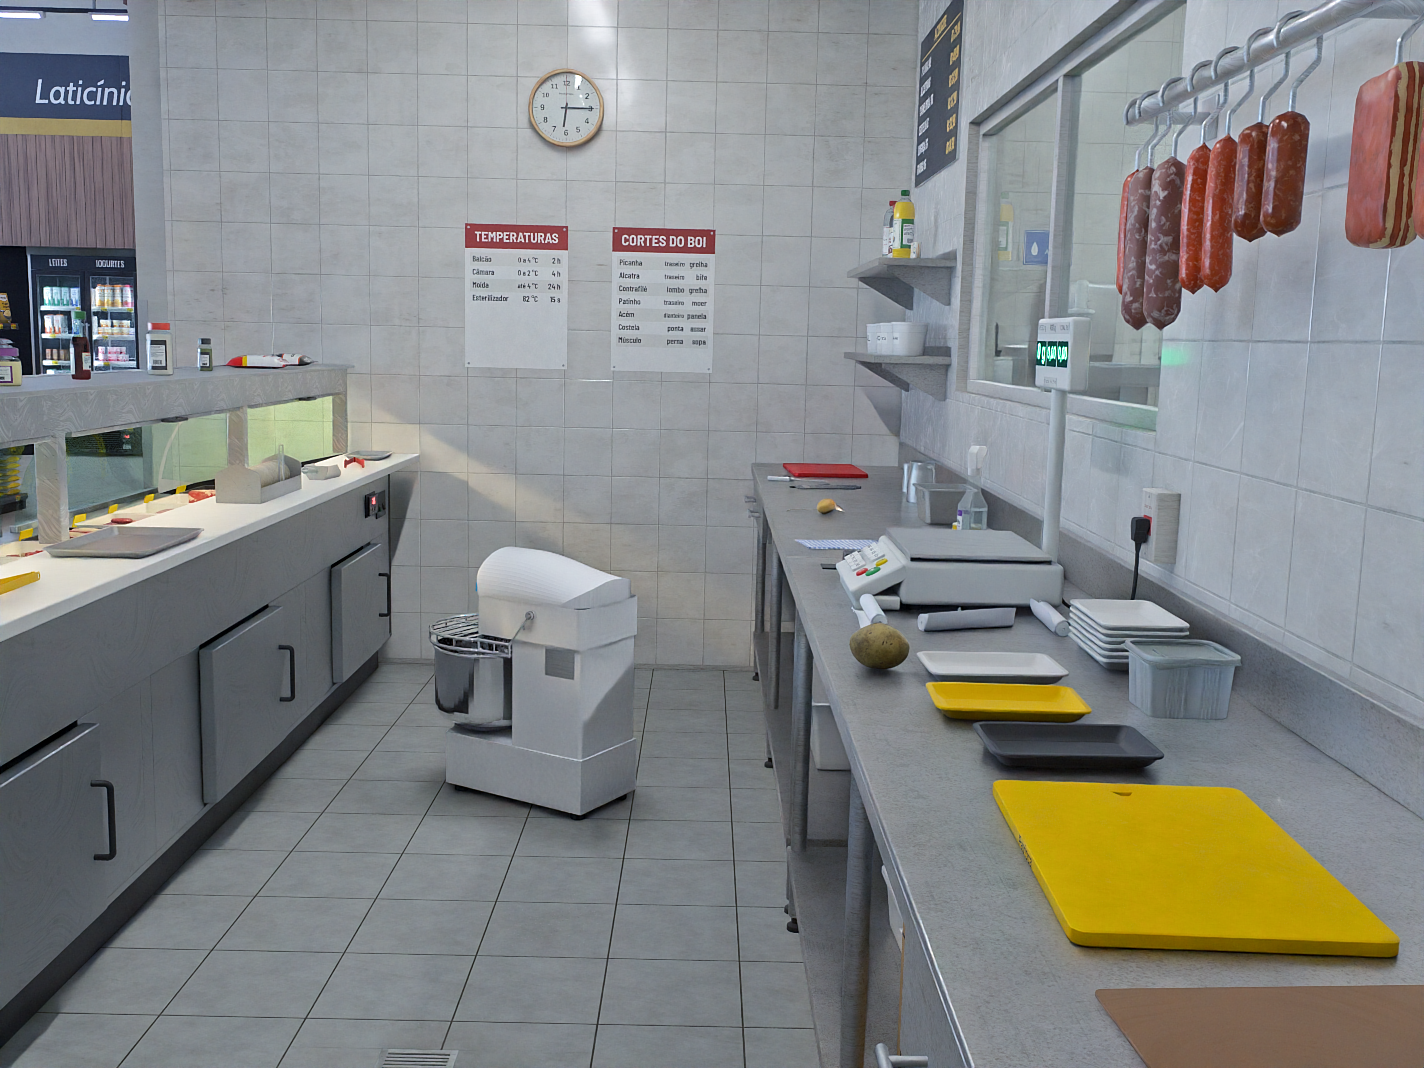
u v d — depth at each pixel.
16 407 2.867
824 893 2.994
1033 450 3.369
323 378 5.171
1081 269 5.566
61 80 13.629
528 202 5.518
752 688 5.515
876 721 1.829
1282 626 1.908
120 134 13.703
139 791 3.157
